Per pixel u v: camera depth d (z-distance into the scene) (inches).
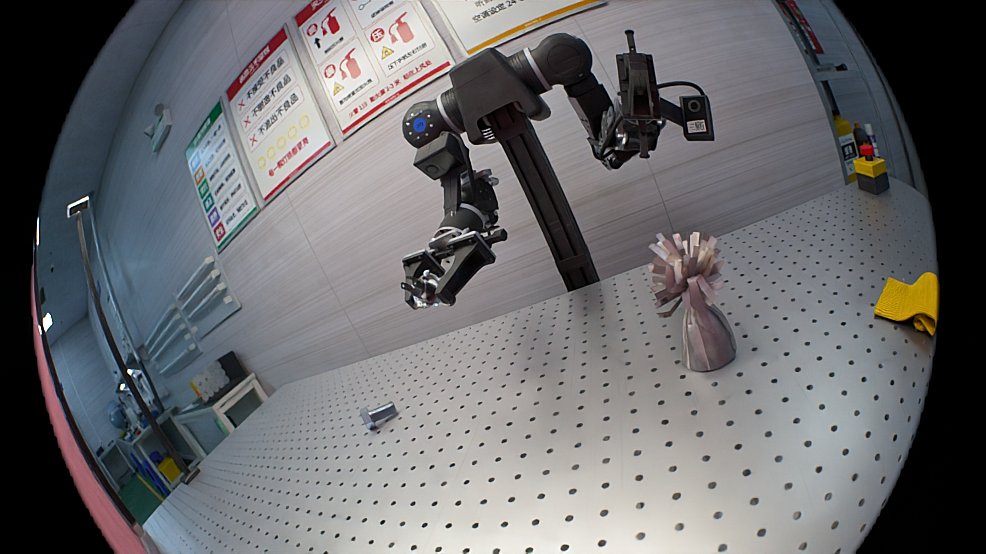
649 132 20.10
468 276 16.91
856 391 5.51
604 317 18.77
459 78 23.47
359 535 10.60
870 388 5.05
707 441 8.27
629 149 22.93
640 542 6.54
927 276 3.33
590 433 11.33
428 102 25.70
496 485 10.94
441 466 13.15
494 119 25.18
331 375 32.17
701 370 11.00
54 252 53.94
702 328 10.75
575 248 27.56
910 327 4.41
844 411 5.45
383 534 10.35
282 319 56.88
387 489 12.90
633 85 12.28
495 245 42.65
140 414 95.40
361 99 39.42
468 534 9.24
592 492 8.89
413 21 34.16
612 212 37.82
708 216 34.83
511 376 17.68
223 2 36.30
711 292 9.94
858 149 26.91
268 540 11.29
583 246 27.87
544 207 26.73
